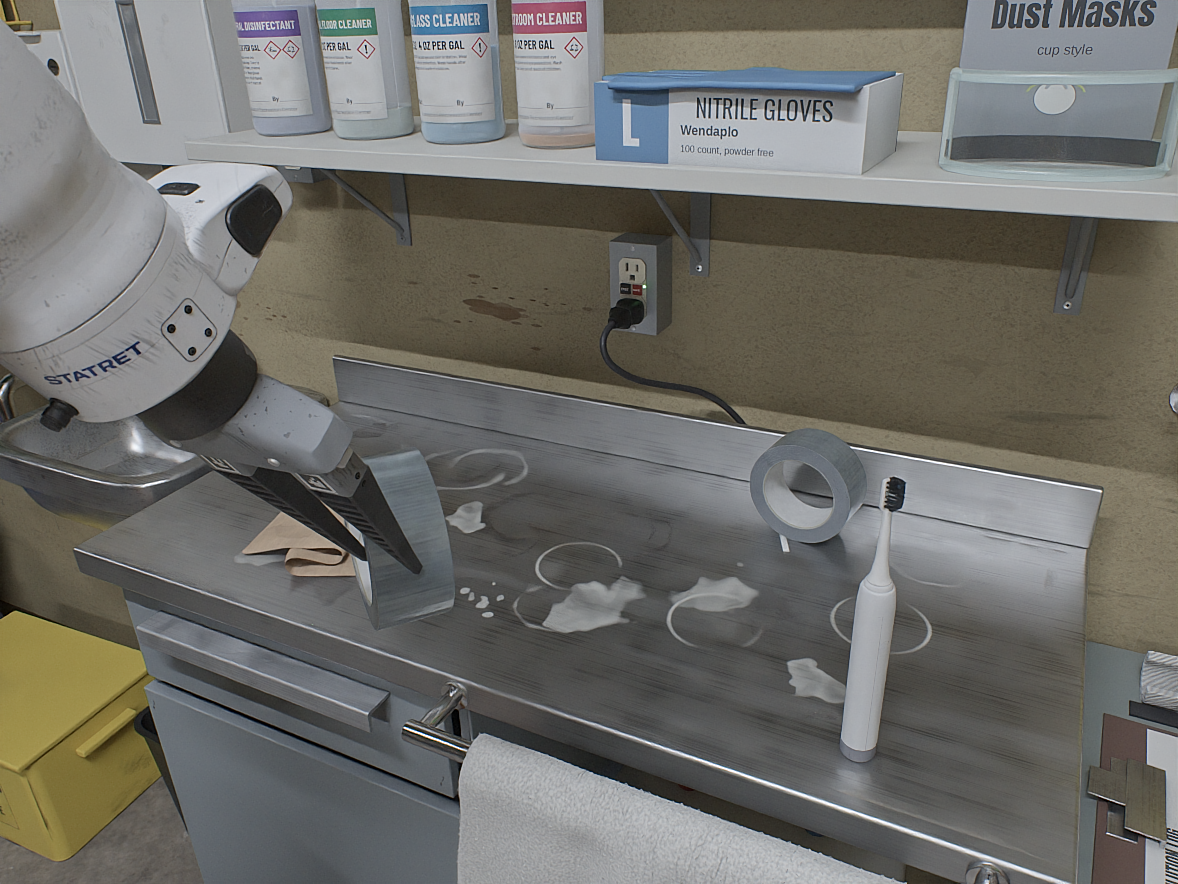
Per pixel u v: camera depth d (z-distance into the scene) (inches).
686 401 45.90
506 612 34.94
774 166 29.40
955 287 37.90
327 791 40.31
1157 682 37.68
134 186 13.42
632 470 44.96
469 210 47.17
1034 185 26.07
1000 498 38.32
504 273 47.76
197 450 17.61
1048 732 28.51
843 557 37.57
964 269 37.45
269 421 15.96
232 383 15.70
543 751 41.59
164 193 15.43
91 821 68.34
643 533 39.71
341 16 36.49
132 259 13.00
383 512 19.16
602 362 47.23
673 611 34.66
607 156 32.09
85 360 13.25
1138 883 29.75
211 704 42.97
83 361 13.25
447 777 35.93
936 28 34.47
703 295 43.16
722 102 29.40
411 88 45.82
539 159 32.88
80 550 39.96
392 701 35.55
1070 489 36.86
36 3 55.24
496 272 47.96
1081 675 30.81
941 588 35.44
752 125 29.22
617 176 31.65
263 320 57.39
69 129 12.10
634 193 42.67
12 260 11.98
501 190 45.83
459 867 30.62
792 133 28.72
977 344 38.41
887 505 24.29
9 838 68.50
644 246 41.44
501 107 37.20
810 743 28.41
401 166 35.56
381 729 36.65
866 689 26.42
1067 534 37.65
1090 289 35.66
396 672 33.04
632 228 43.43
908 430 41.28
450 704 31.21
